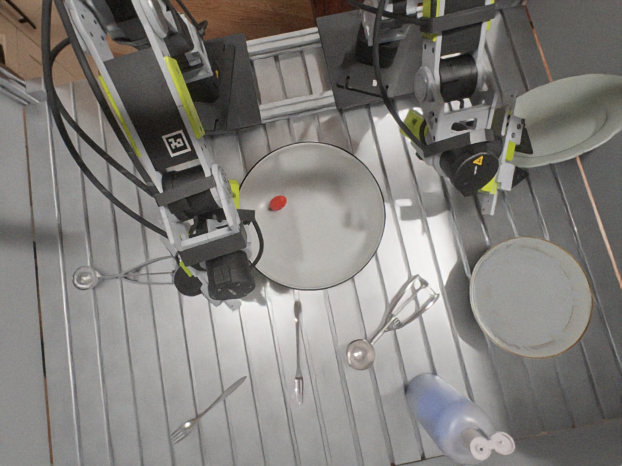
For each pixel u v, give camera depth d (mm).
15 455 603
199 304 709
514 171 550
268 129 765
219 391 682
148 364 693
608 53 626
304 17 1699
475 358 681
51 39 1278
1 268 650
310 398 676
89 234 750
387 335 691
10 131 738
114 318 709
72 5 306
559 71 742
